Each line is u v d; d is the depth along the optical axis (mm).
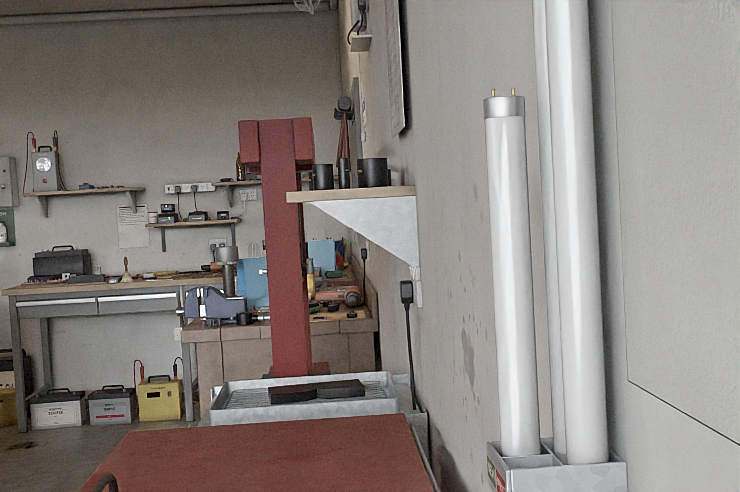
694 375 428
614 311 543
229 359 3178
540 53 565
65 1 5756
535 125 715
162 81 6162
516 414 568
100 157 6162
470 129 1024
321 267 5213
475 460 1131
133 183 6180
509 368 568
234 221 5927
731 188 378
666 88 442
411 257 1683
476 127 984
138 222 6190
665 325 462
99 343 6213
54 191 5920
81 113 6144
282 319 2136
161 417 5715
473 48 974
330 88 6222
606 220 548
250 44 6182
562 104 533
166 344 6236
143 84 6157
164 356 6239
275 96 6205
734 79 369
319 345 3192
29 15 6054
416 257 1684
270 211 2125
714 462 411
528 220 569
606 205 547
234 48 6178
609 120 532
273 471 1254
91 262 6188
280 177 2122
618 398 545
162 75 6161
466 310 1134
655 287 473
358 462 1274
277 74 6200
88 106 6144
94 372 6219
